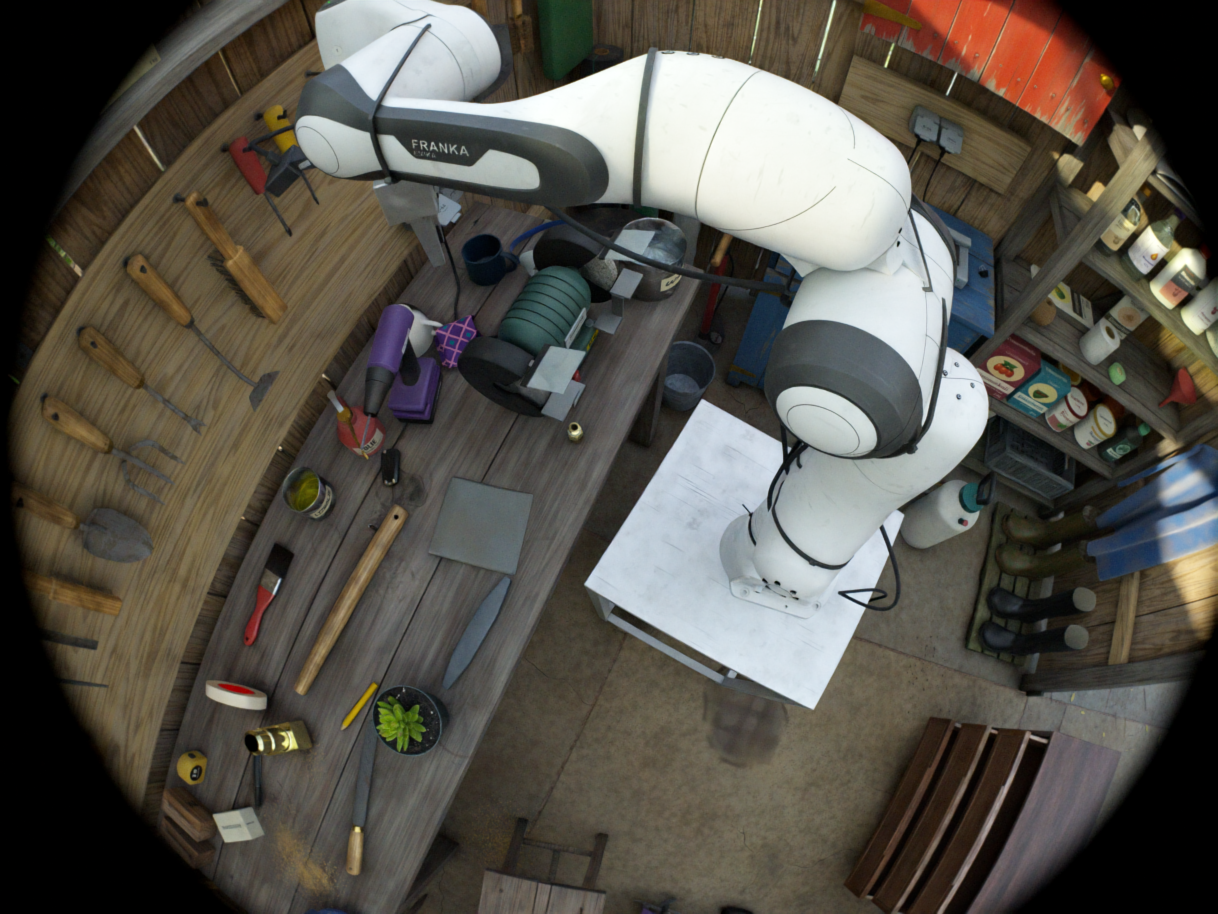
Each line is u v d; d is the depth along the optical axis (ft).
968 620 5.626
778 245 0.963
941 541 5.609
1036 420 4.870
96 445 1.473
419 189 1.568
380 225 3.142
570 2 3.360
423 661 2.830
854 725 5.206
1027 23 1.904
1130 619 3.746
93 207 1.286
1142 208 2.981
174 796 2.097
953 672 5.385
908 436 1.036
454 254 3.922
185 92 1.451
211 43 0.983
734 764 5.076
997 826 3.387
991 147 3.508
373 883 2.229
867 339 0.934
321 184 2.468
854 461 1.447
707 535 3.118
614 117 0.853
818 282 1.063
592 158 0.889
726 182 0.879
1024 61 2.166
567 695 5.371
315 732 2.606
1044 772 3.205
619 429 3.391
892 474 1.340
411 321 2.921
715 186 0.896
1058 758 3.240
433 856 4.039
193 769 2.248
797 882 4.449
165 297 1.633
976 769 4.063
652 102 0.839
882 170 0.790
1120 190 2.211
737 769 5.055
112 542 1.726
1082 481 5.773
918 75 3.416
